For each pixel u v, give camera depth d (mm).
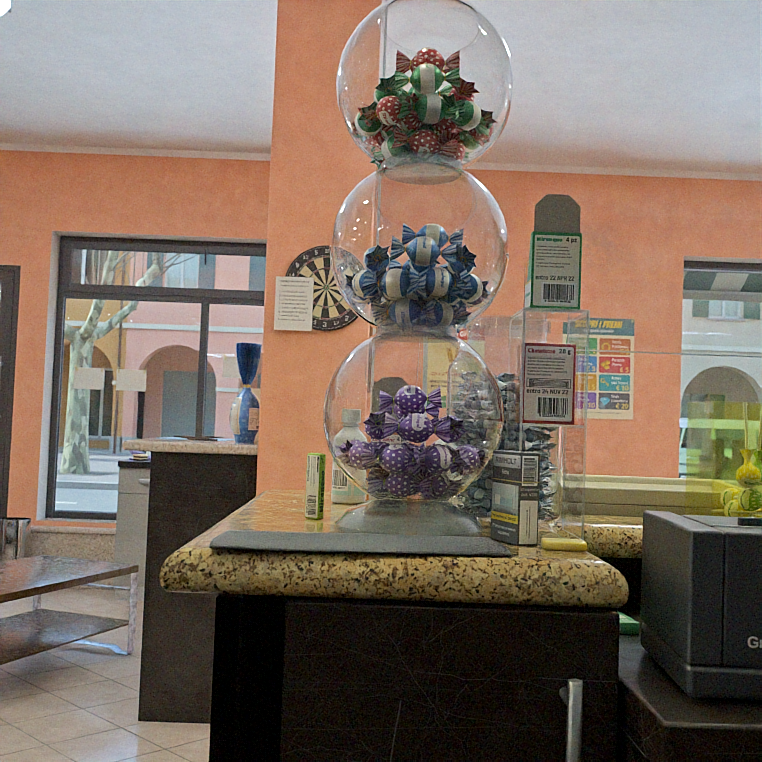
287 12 3778
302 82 3765
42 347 6479
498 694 776
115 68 5014
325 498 1323
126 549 6007
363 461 927
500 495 910
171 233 6526
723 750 682
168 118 5828
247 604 825
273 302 3723
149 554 3722
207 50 4719
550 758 774
